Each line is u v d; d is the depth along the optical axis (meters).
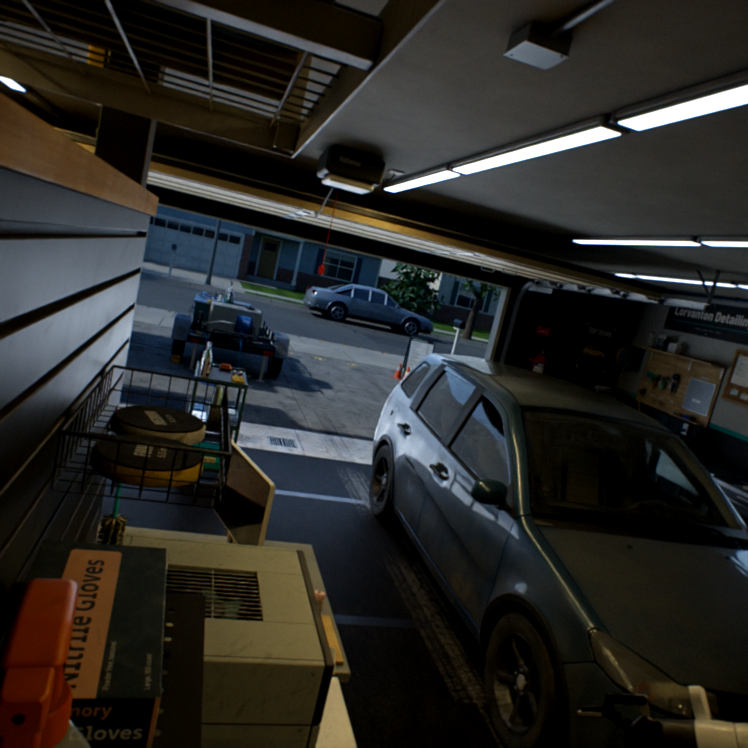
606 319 7.698
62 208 0.586
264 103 0.938
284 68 0.852
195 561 1.184
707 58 1.272
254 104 2.637
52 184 0.536
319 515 4.937
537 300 7.414
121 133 1.185
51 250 0.574
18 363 0.535
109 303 0.983
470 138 2.367
